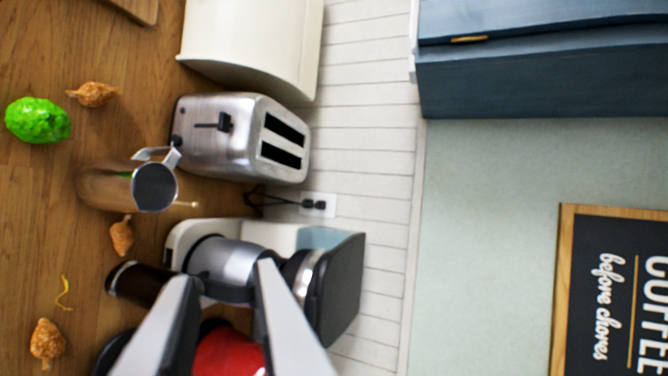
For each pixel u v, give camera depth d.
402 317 0.661
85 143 0.403
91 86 0.384
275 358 0.050
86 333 0.424
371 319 0.700
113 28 0.426
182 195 0.566
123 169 0.372
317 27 0.688
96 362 0.424
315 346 0.053
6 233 0.336
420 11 0.392
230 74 0.574
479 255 0.629
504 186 0.618
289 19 0.585
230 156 0.471
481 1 0.363
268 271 0.080
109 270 0.447
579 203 0.567
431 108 0.603
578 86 0.436
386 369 0.683
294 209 0.799
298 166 0.659
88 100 0.384
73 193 0.395
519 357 0.590
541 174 0.594
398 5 0.720
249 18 0.531
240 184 0.732
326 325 0.440
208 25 0.518
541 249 0.586
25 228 0.351
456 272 0.644
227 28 0.520
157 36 0.490
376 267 0.703
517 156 0.612
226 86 0.646
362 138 0.736
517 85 0.452
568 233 0.557
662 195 0.522
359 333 0.709
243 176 0.529
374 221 0.712
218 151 0.476
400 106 0.704
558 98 0.488
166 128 0.521
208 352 0.580
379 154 0.717
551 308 0.575
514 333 0.596
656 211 0.511
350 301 0.566
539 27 0.343
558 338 0.553
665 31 0.309
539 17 0.338
